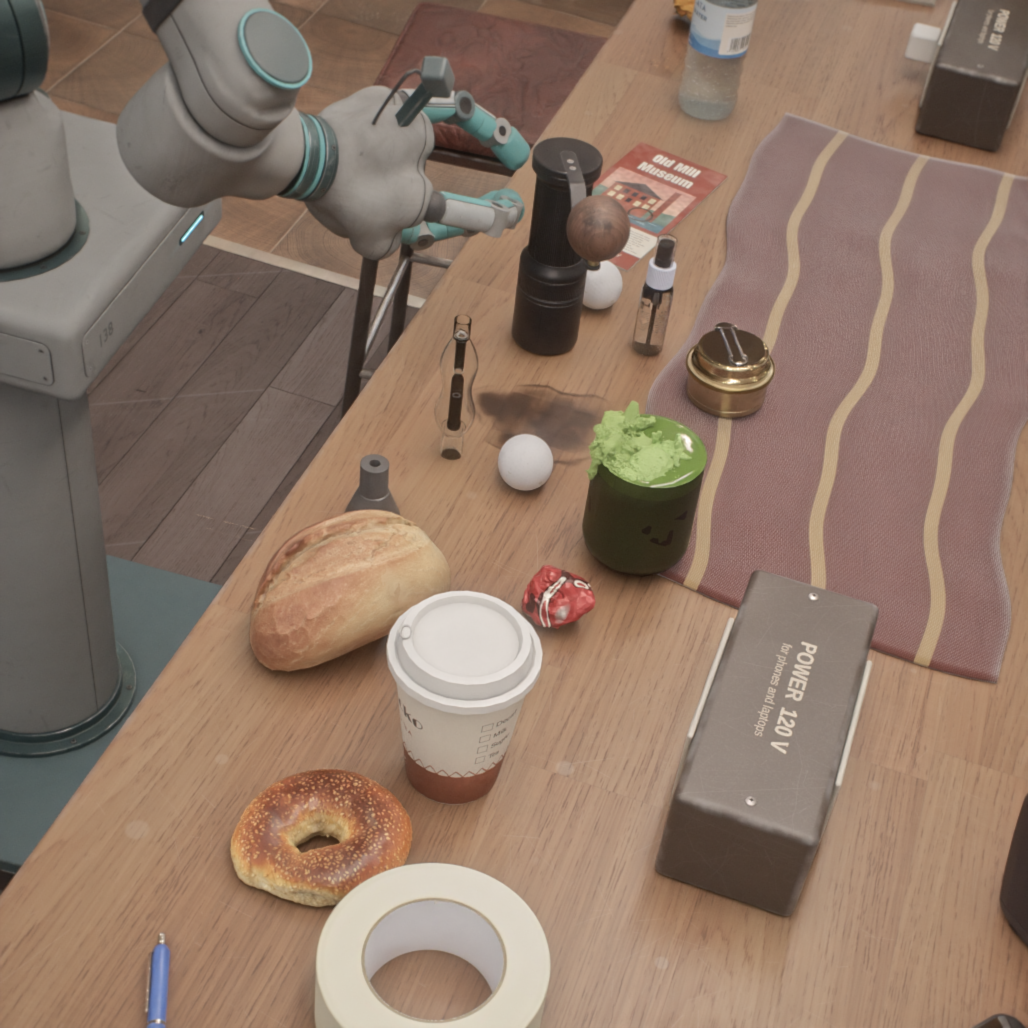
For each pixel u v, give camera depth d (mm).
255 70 1016
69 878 960
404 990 932
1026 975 990
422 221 1294
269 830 971
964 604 1214
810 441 1335
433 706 943
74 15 3618
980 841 1059
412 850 1001
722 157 1652
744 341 1336
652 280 1348
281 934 949
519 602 1166
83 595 1699
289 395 2780
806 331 1447
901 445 1345
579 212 1168
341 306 2980
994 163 1704
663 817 1042
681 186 1599
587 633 1152
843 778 1083
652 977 957
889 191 1637
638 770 1067
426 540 1106
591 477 1143
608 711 1101
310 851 964
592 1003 940
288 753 1044
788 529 1254
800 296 1485
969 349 1454
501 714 964
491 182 3345
